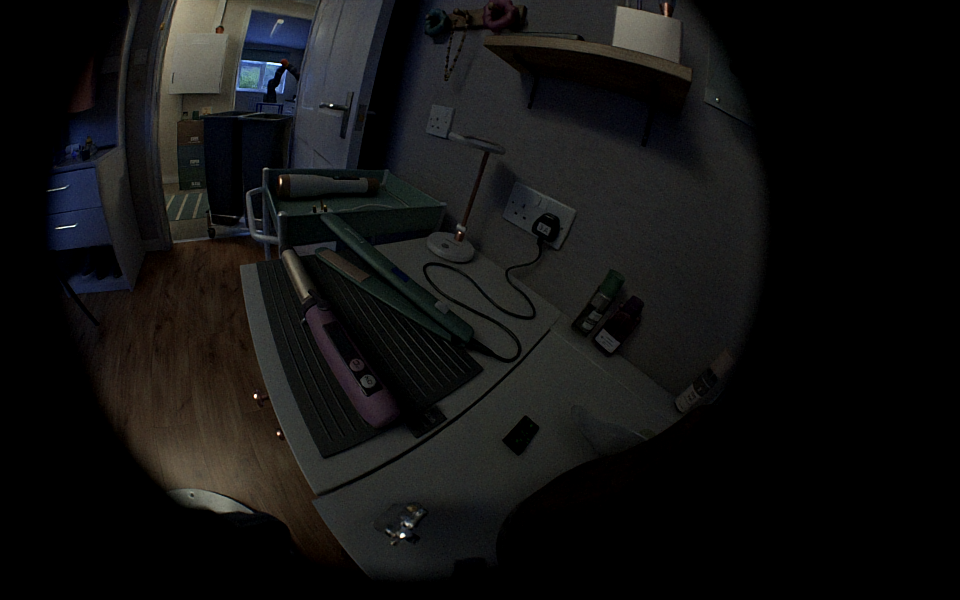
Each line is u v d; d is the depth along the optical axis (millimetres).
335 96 782
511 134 483
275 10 1791
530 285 480
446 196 653
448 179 641
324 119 877
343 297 329
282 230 371
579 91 351
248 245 1508
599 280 362
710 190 190
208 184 1269
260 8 1682
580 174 380
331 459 140
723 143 157
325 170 652
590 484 66
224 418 545
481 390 238
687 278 227
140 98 703
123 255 727
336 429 165
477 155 561
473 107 550
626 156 306
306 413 171
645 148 276
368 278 360
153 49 614
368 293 346
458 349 287
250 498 327
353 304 322
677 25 116
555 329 355
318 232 420
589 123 350
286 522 298
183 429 418
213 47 1524
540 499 83
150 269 959
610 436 115
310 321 241
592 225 371
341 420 175
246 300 272
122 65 491
